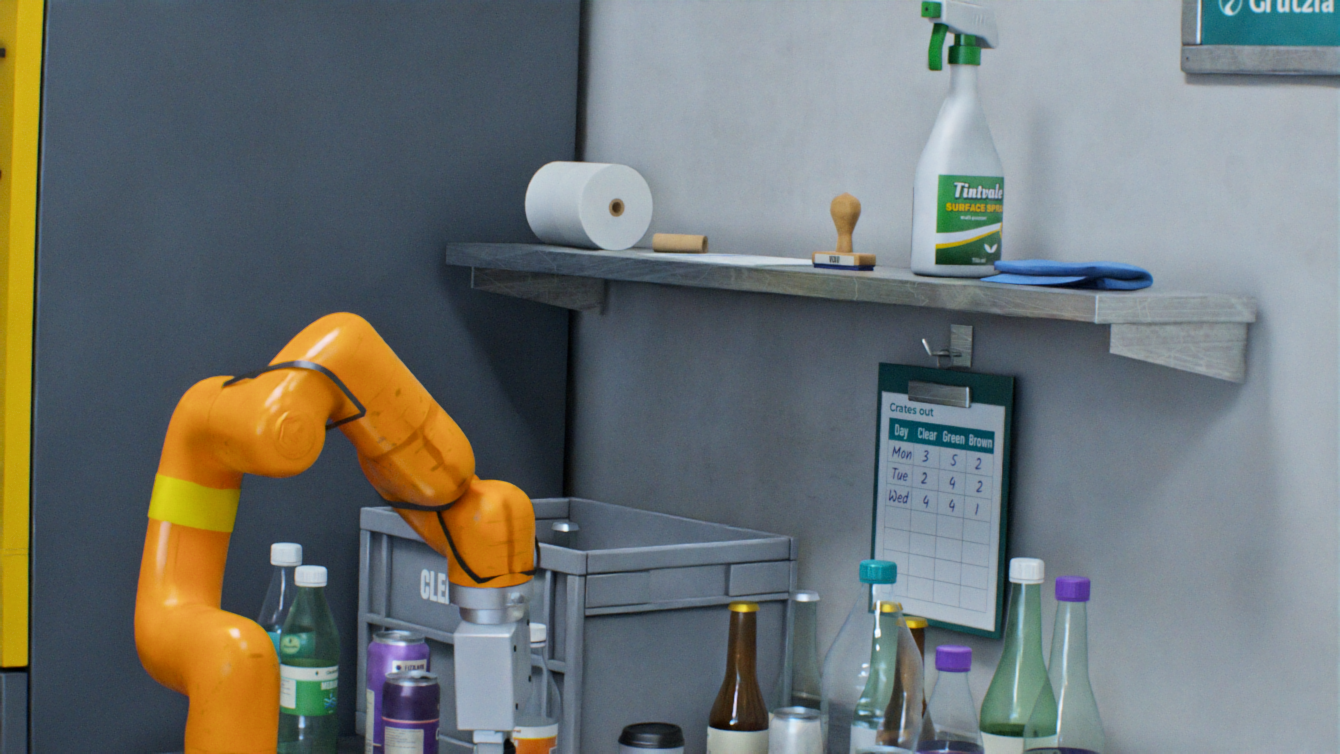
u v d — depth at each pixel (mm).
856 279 2899
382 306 3433
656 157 3514
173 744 3302
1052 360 3017
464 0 3470
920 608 3135
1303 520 2762
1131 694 2936
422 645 3085
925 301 2824
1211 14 2831
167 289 3256
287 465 2524
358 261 3408
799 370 3321
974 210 2936
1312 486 2753
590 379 3619
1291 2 2752
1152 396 2911
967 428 3077
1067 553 3003
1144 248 2916
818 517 3299
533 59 3537
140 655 2602
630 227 3374
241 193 3305
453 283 3491
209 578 2629
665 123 3500
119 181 3209
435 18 3447
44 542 3184
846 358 3260
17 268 3142
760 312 3371
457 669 2662
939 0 2918
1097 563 2971
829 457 3284
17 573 3168
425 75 3444
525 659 2742
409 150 3439
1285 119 2772
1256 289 2804
